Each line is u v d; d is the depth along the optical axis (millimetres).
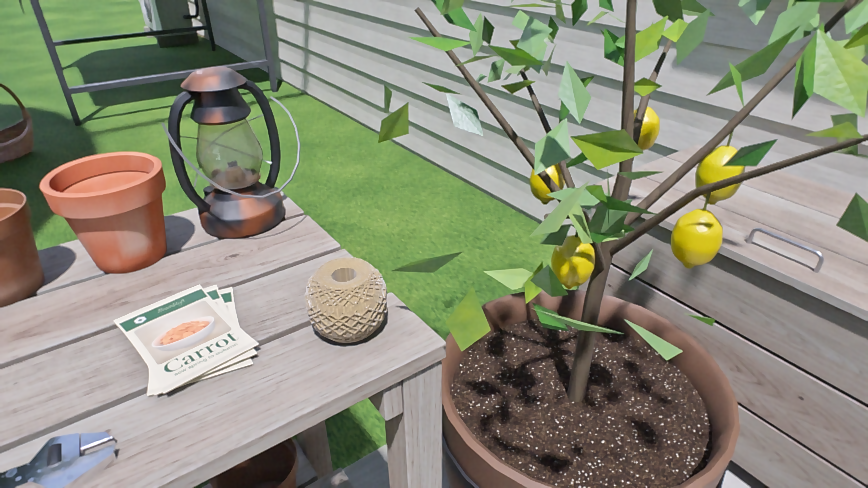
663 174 1308
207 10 4702
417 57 2497
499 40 2030
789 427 1044
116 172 604
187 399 429
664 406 952
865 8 529
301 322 509
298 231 653
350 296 451
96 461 372
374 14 2682
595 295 829
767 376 1049
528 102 2013
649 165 1354
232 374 452
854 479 977
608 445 882
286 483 802
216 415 415
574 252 659
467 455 834
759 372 1060
